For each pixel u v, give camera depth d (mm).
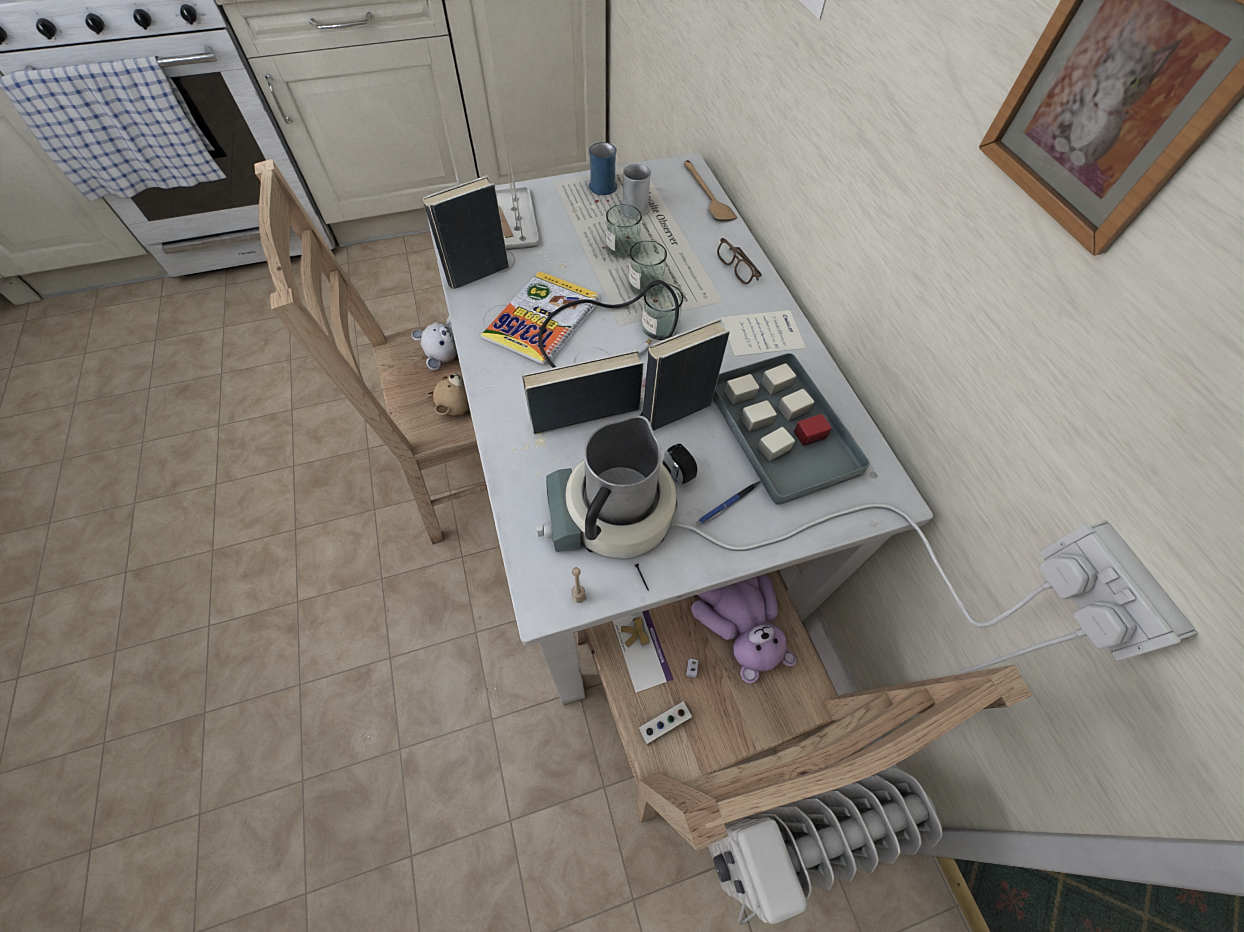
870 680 1358
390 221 2362
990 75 708
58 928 1247
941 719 622
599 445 855
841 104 973
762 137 1231
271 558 1687
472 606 1629
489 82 1993
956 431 905
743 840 932
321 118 1926
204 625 1584
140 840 1331
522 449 1018
